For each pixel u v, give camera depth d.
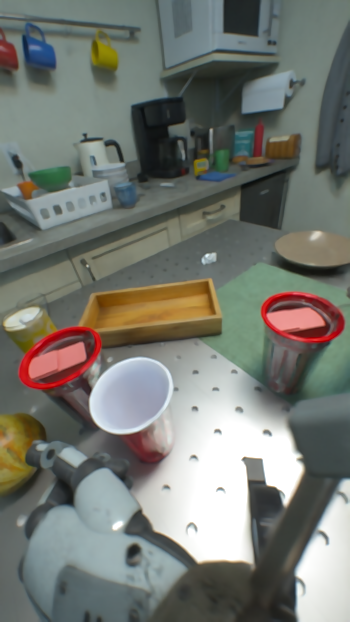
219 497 0.295
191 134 1.525
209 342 0.484
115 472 0.156
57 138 1.091
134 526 0.100
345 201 1.355
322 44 1.118
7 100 0.937
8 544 0.273
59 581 0.087
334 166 1.314
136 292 0.582
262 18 1.088
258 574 0.069
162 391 0.306
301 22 1.134
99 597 0.080
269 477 0.296
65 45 0.981
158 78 1.271
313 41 1.135
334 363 0.413
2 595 0.243
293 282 0.617
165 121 1.106
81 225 0.787
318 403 0.071
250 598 0.065
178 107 1.104
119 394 0.304
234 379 0.411
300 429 0.066
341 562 0.235
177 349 0.479
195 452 0.327
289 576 0.066
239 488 0.291
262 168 1.225
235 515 0.272
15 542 0.274
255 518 0.226
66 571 0.088
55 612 0.085
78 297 0.674
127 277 0.734
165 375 0.277
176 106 1.095
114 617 0.077
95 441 0.354
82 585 0.084
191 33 1.048
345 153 1.163
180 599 0.068
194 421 0.361
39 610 0.090
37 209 0.740
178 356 0.469
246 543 0.253
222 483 0.296
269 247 0.790
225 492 0.295
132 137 1.309
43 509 0.113
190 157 1.588
